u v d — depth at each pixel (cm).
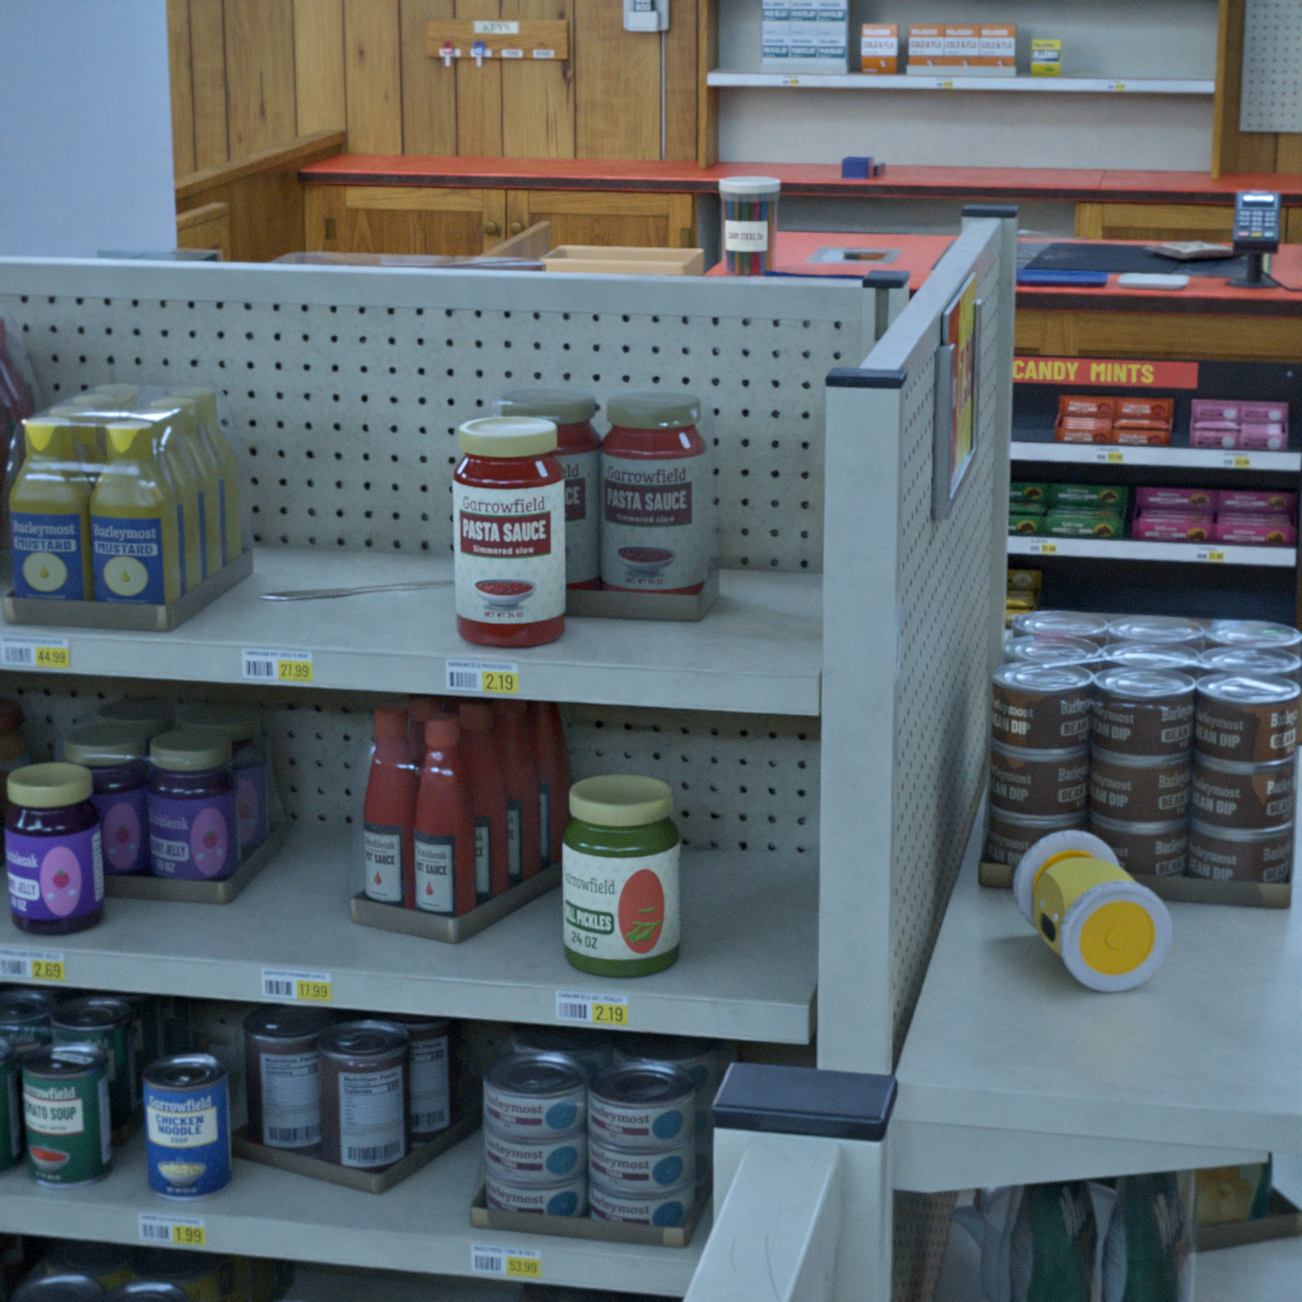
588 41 739.5
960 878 256.9
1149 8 709.3
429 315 252.5
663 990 227.5
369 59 751.9
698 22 732.7
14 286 259.2
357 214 730.3
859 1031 213.7
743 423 249.4
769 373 247.9
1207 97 711.9
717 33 729.2
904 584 220.9
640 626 233.9
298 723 264.9
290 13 752.9
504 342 251.8
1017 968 237.0
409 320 253.0
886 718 207.1
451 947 236.2
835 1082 89.9
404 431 255.7
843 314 245.1
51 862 236.7
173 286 256.3
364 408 255.9
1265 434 518.6
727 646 228.3
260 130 762.5
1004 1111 215.1
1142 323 530.9
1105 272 540.7
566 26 737.9
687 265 570.4
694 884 249.9
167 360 260.3
